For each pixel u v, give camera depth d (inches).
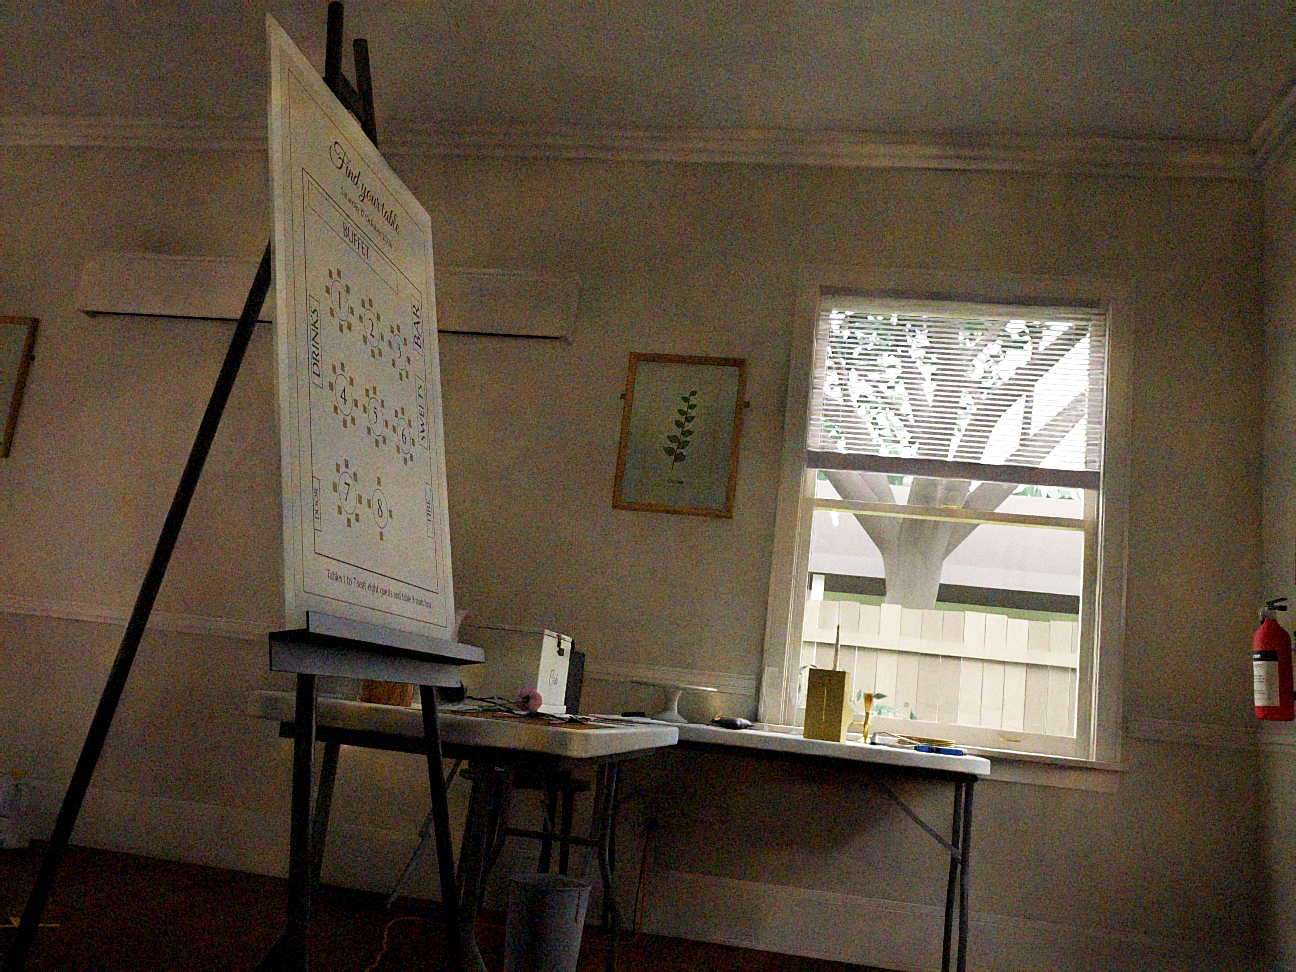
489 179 181.67
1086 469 158.79
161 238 189.12
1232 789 146.67
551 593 166.24
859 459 163.21
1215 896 144.44
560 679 115.11
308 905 40.37
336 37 54.72
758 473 165.04
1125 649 152.24
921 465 161.64
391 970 119.36
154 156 192.69
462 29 155.02
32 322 188.26
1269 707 133.76
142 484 180.35
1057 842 148.70
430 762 56.05
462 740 71.69
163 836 167.45
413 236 61.62
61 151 195.97
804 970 141.86
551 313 170.34
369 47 162.10
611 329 173.16
